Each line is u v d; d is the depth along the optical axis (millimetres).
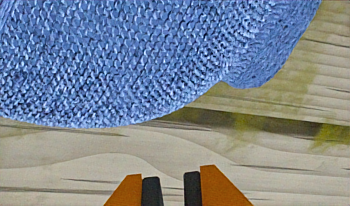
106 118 283
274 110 349
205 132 342
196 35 268
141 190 98
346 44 341
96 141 321
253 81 314
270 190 383
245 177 370
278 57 310
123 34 256
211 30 269
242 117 358
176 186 356
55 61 253
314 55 338
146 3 252
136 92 274
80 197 337
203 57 276
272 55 307
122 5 248
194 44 269
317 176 390
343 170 395
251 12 273
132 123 294
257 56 301
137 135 327
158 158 340
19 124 301
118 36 255
